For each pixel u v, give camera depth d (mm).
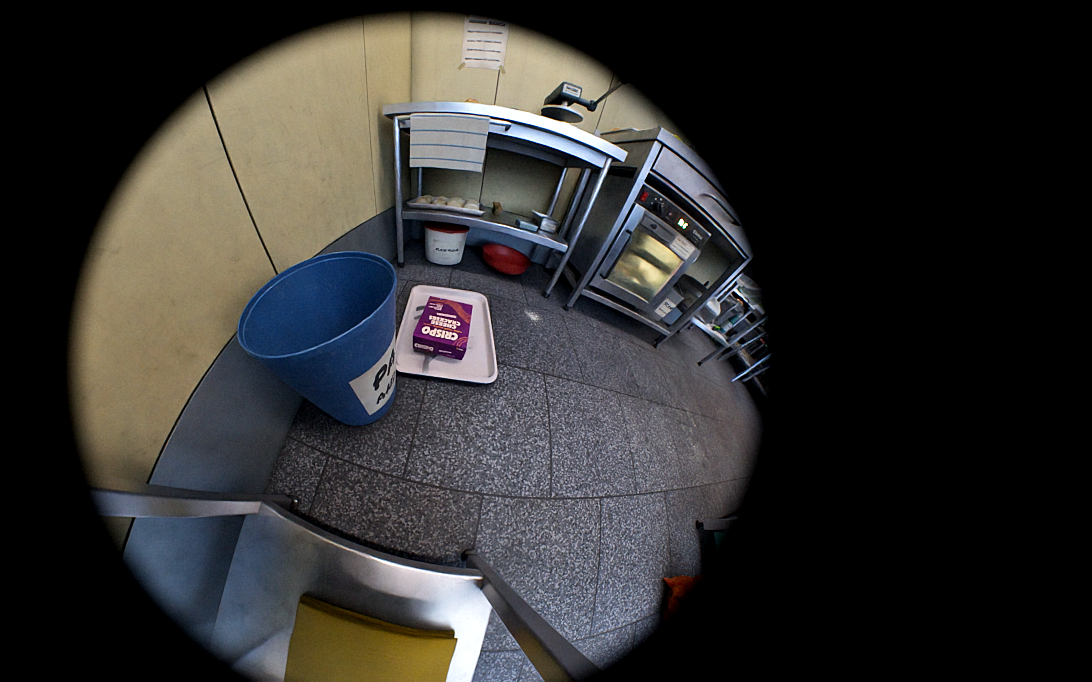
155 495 73
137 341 94
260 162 166
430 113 312
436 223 865
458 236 818
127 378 85
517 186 745
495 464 421
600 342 683
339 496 371
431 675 82
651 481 325
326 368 219
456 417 493
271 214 243
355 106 258
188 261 137
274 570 171
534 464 414
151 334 111
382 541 319
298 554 196
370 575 192
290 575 172
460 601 168
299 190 275
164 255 102
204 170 98
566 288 939
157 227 81
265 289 271
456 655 110
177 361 154
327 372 227
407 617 152
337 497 369
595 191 378
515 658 132
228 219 170
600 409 494
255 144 138
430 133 366
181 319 151
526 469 409
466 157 414
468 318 585
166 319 129
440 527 340
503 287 861
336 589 172
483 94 385
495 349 628
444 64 291
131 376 90
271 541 200
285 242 306
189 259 138
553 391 537
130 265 67
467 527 338
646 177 243
